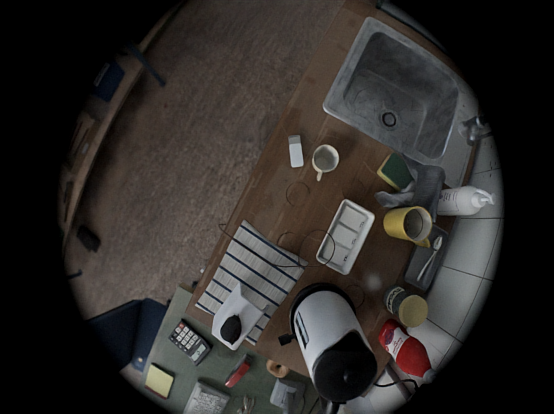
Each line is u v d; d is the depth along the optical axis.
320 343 0.334
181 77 1.472
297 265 0.528
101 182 1.445
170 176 1.445
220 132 1.455
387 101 0.718
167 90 1.468
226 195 1.439
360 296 0.526
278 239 0.531
